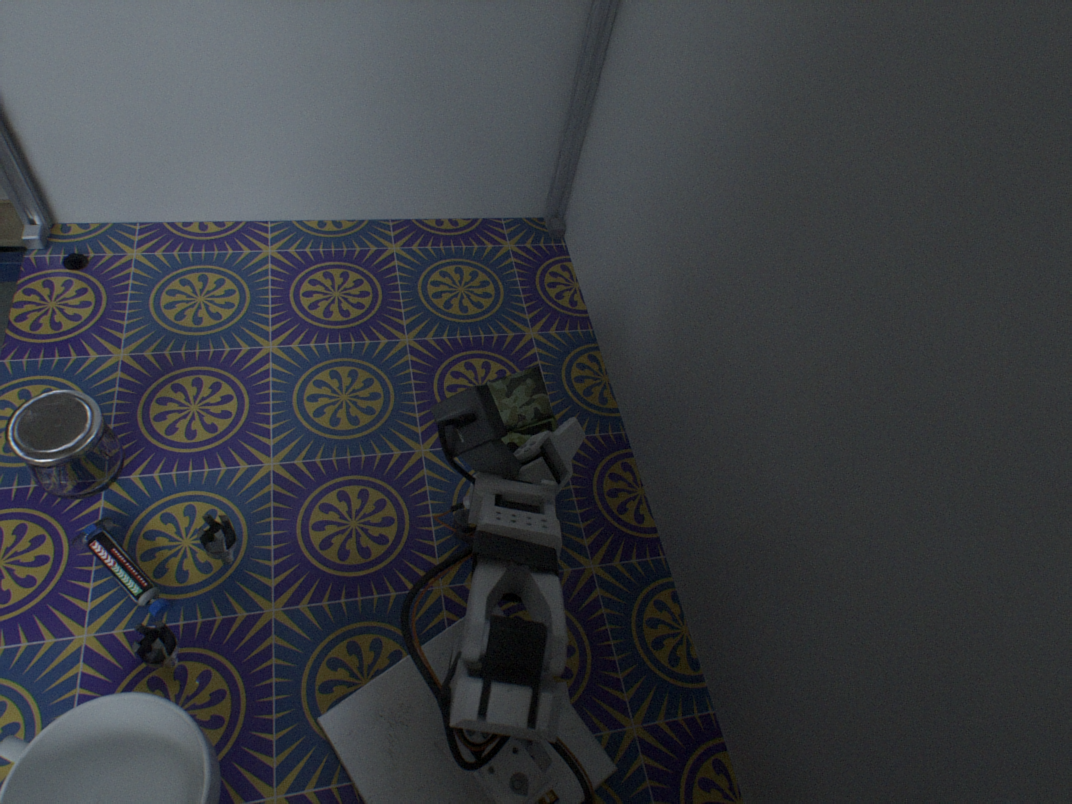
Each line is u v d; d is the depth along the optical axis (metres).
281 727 0.554
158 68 0.681
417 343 0.785
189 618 0.588
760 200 0.491
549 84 0.776
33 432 0.572
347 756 0.542
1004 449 0.322
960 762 0.360
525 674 0.356
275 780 0.533
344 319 0.787
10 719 0.528
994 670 0.336
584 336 0.829
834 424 0.434
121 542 0.613
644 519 0.707
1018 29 0.301
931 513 0.366
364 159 0.808
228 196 0.812
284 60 0.698
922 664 0.380
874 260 0.392
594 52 0.739
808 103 0.435
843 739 0.448
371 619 0.610
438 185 0.858
